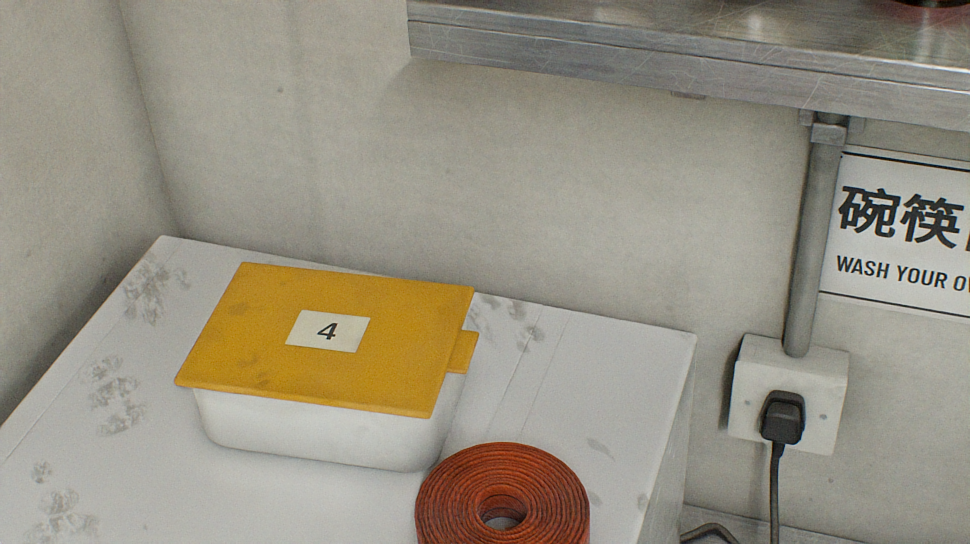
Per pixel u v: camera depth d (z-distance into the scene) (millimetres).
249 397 794
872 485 1036
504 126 922
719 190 896
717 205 905
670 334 904
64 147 932
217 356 811
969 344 910
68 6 906
